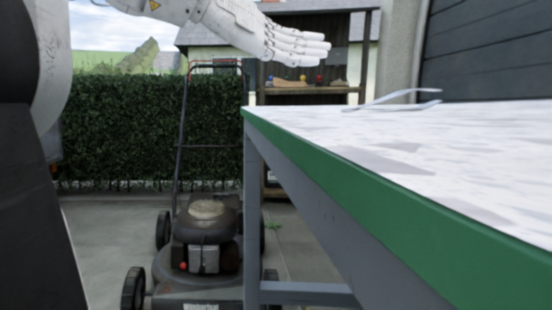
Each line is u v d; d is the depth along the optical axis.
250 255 0.899
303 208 0.226
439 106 0.693
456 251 0.068
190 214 1.263
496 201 0.075
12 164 0.183
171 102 2.332
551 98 1.346
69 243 0.215
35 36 0.204
